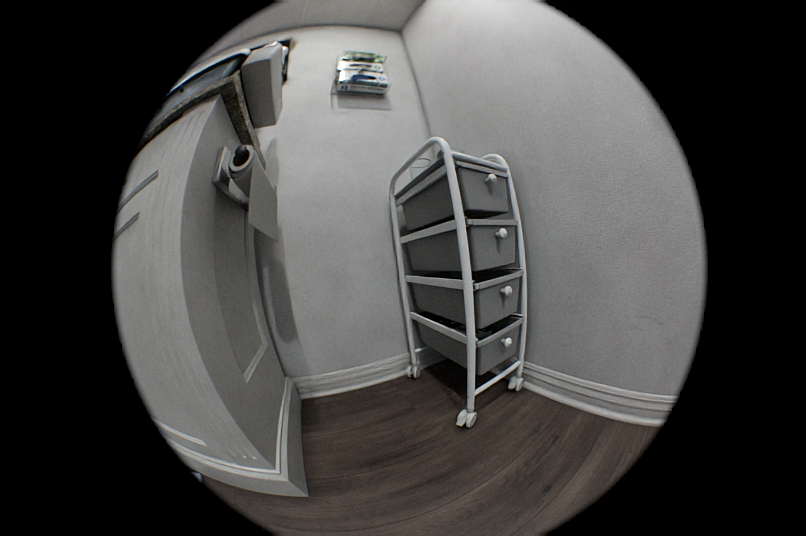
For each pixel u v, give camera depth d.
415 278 0.674
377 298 0.767
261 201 0.326
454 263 0.506
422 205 0.597
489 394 0.555
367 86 0.652
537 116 0.364
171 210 0.112
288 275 0.623
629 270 0.237
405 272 0.817
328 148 0.666
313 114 0.618
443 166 0.442
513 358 0.611
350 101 0.686
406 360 0.810
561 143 0.336
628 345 0.222
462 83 0.558
